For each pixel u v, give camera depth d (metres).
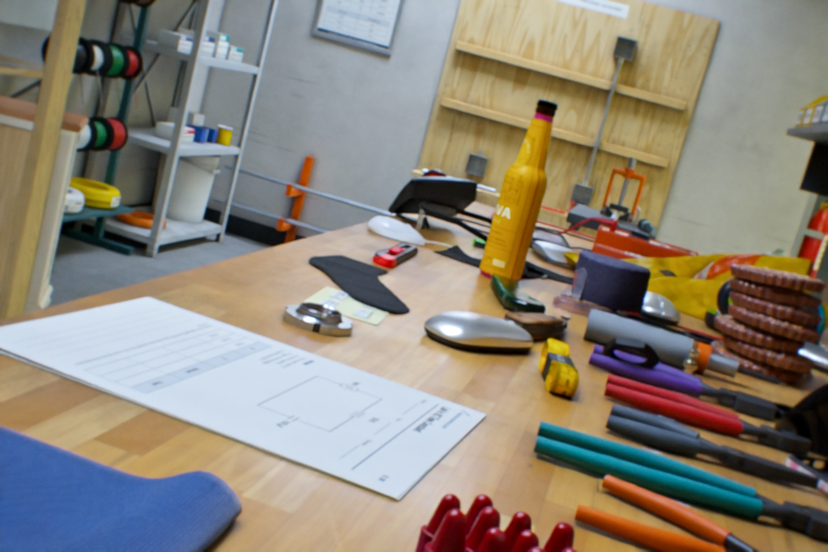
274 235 6.442
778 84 5.769
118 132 5.025
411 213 1.825
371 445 0.682
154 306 0.861
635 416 0.890
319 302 1.032
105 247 5.242
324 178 6.339
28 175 3.252
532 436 0.799
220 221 6.128
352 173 6.302
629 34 5.880
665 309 1.451
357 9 6.170
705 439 0.875
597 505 0.691
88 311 0.799
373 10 6.152
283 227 6.168
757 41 5.764
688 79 5.847
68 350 0.702
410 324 1.048
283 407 0.708
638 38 5.873
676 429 0.880
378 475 0.636
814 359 1.416
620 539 0.645
